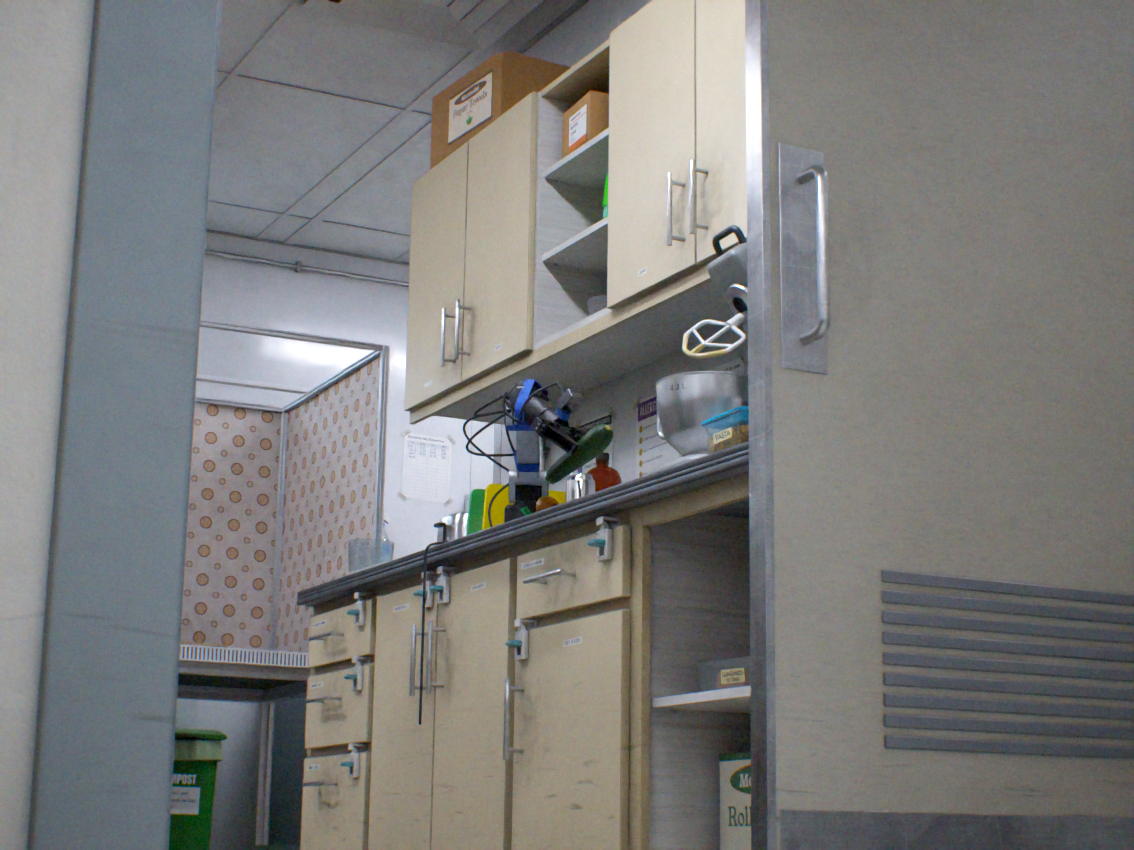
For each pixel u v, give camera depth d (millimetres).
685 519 3701
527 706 3933
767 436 2690
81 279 881
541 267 4834
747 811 3477
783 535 2670
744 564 3744
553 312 4824
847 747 2649
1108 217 3102
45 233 890
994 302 2946
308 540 6532
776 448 2694
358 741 4749
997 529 2856
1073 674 2865
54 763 831
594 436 3776
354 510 6150
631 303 4350
